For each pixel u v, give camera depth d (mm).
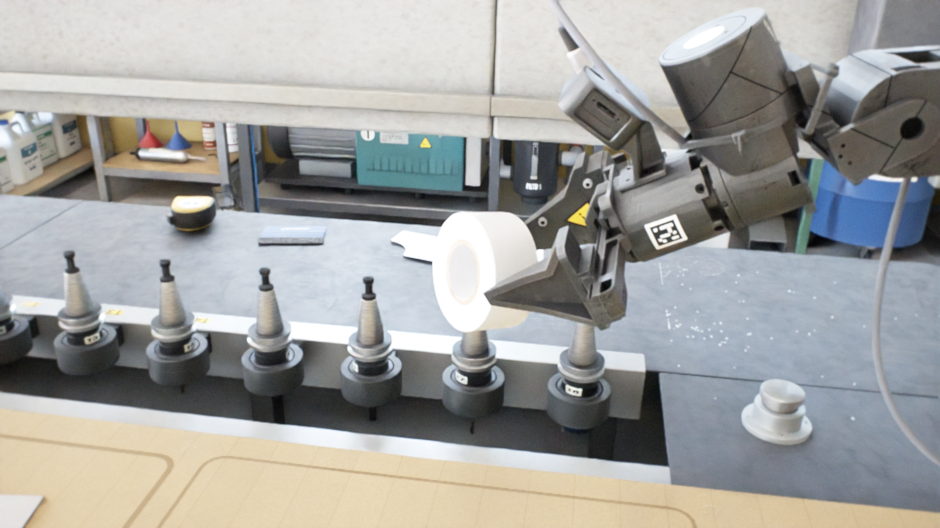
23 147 3721
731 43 426
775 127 442
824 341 1058
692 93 447
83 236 1329
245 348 1008
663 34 905
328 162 3660
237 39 980
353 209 3557
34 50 1025
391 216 3801
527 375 963
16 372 1221
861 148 437
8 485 749
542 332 1066
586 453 1071
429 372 981
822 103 435
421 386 991
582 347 870
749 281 1222
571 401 878
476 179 3532
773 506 745
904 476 809
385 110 988
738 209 470
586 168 560
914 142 434
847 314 1129
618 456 1067
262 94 982
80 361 955
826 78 435
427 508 735
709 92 440
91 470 772
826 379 973
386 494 751
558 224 574
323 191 3678
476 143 3467
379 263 1255
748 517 731
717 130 450
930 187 3228
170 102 1026
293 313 1100
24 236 1325
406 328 1069
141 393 1178
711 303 1152
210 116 1025
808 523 725
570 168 3797
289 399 1172
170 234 1344
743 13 457
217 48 988
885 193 3184
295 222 1404
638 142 479
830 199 3309
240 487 755
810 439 863
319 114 1003
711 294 1179
